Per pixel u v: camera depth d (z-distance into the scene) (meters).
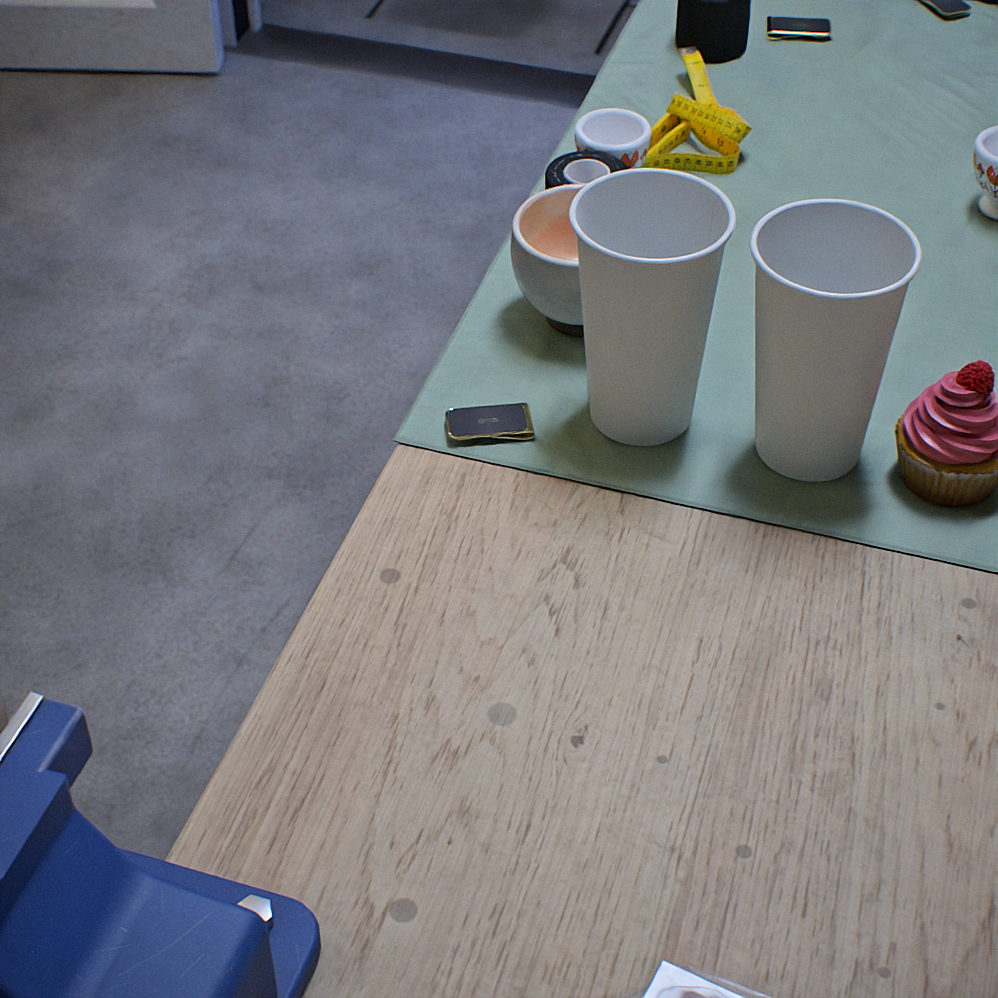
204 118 3.056
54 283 2.701
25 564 2.252
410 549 0.962
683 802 0.834
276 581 2.225
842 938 0.778
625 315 0.952
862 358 0.932
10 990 0.656
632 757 0.854
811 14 1.403
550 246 1.114
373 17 3.320
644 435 1.013
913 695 0.882
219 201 2.864
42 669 2.120
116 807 1.967
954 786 0.840
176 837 1.936
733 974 0.766
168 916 0.702
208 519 2.310
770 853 0.812
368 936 0.781
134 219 2.828
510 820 0.827
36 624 2.174
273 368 2.543
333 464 2.388
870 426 1.032
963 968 0.767
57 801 0.685
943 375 1.066
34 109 3.083
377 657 0.904
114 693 2.091
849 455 0.989
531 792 0.839
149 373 2.537
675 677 0.892
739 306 1.119
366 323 2.620
